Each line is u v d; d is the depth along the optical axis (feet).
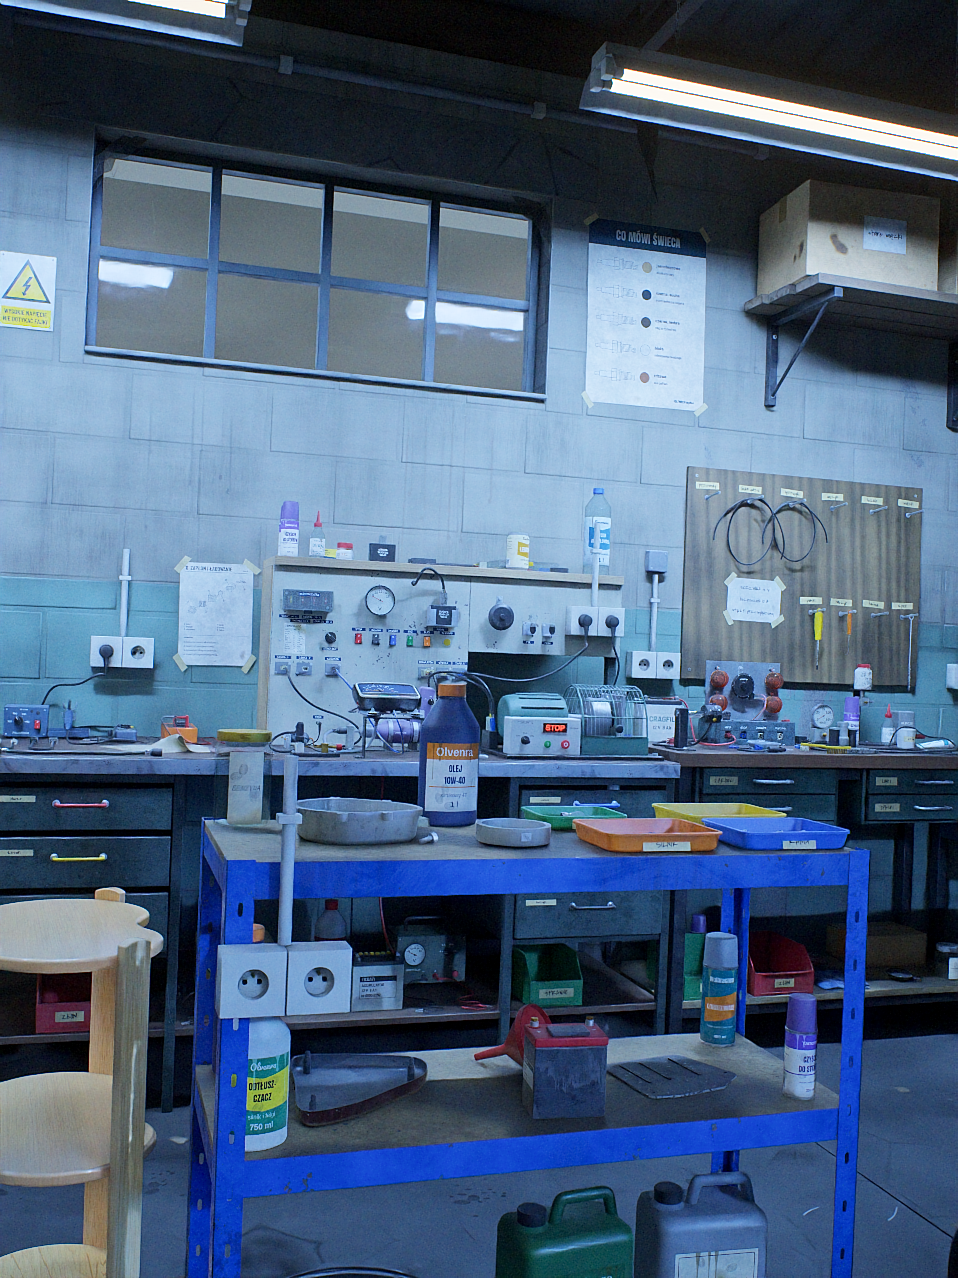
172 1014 9.601
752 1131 6.073
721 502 13.268
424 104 12.286
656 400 13.079
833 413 13.756
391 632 11.386
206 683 11.669
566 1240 6.181
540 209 13.053
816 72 13.959
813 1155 9.251
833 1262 6.215
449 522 12.390
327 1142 5.549
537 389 12.953
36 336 11.180
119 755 9.521
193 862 11.636
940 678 14.220
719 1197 6.724
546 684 12.721
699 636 13.195
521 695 11.046
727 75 9.857
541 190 12.657
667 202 13.113
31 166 11.156
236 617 11.728
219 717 11.704
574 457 12.800
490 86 12.505
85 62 11.275
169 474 11.550
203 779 11.658
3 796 9.169
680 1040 7.248
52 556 11.234
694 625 13.176
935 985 12.365
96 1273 6.689
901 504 13.972
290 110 11.859
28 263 11.142
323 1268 6.638
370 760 10.011
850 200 12.352
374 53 12.125
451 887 5.589
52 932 6.192
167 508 11.547
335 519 12.033
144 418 11.475
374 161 12.117
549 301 12.708
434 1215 8.031
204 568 11.634
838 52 13.562
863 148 10.794
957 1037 12.363
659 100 9.972
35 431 11.186
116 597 11.409
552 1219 6.338
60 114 11.212
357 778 12.113
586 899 10.620
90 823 9.363
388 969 10.376
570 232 12.779
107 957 5.775
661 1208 6.553
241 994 5.165
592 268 12.841
